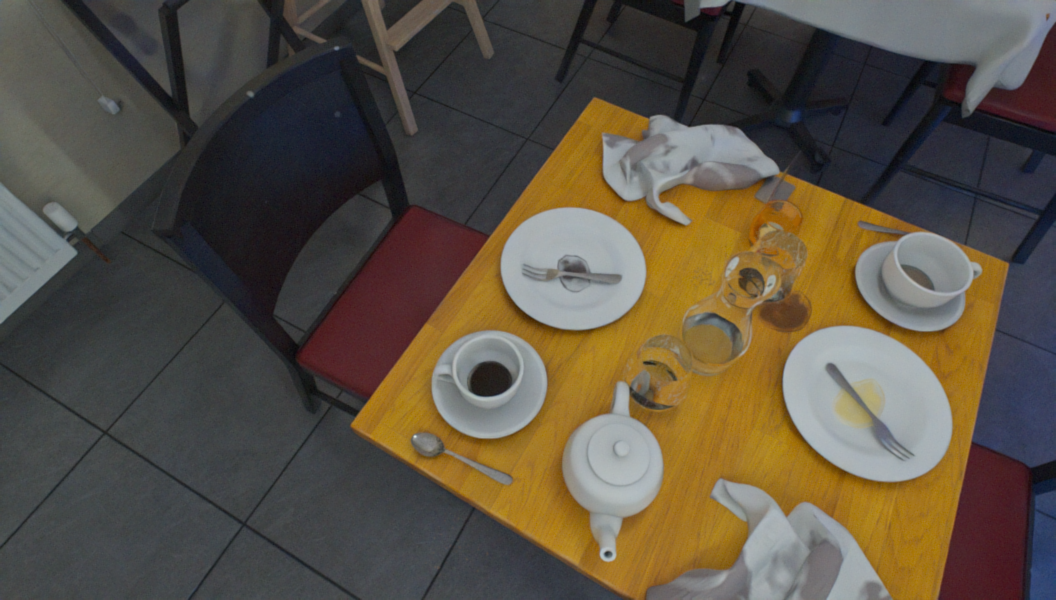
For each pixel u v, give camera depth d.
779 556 0.670
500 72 2.201
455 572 1.374
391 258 1.242
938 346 0.833
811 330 0.844
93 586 1.355
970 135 2.059
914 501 0.730
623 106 2.118
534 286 0.863
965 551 0.966
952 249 0.827
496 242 0.915
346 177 1.171
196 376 1.606
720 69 2.218
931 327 0.824
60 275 1.723
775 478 0.742
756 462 0.752
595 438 0.663
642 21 2.350
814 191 0.968
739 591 0.668
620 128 1.034
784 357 0.823
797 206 0.952
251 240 1.011
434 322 0.846
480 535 1.414
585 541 0.705
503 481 0.736
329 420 1.549
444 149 2.013
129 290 1.736
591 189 0.967
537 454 0.755
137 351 1.641
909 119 2.095
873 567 0.693
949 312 0.840
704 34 1.729
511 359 0.777
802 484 0.739
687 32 2.319
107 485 1.465
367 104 1.094
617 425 0.671
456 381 0.727
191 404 1.568
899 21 1.321
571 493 0.684
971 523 0.988
